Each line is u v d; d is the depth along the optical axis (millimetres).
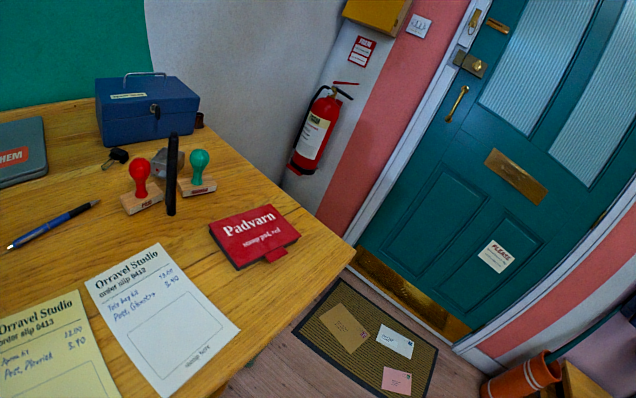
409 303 1187
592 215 596
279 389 707
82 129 337
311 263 335
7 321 94
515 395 695
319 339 937
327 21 892
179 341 180
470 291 986
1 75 199
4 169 173
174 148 243
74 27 279
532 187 730
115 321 161
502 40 653
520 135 720
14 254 137
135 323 171
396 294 1219
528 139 707
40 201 197
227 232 300
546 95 631
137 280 206
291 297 278
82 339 131
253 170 464
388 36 890
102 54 365
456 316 1047
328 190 1281
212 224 299
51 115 319
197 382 159
